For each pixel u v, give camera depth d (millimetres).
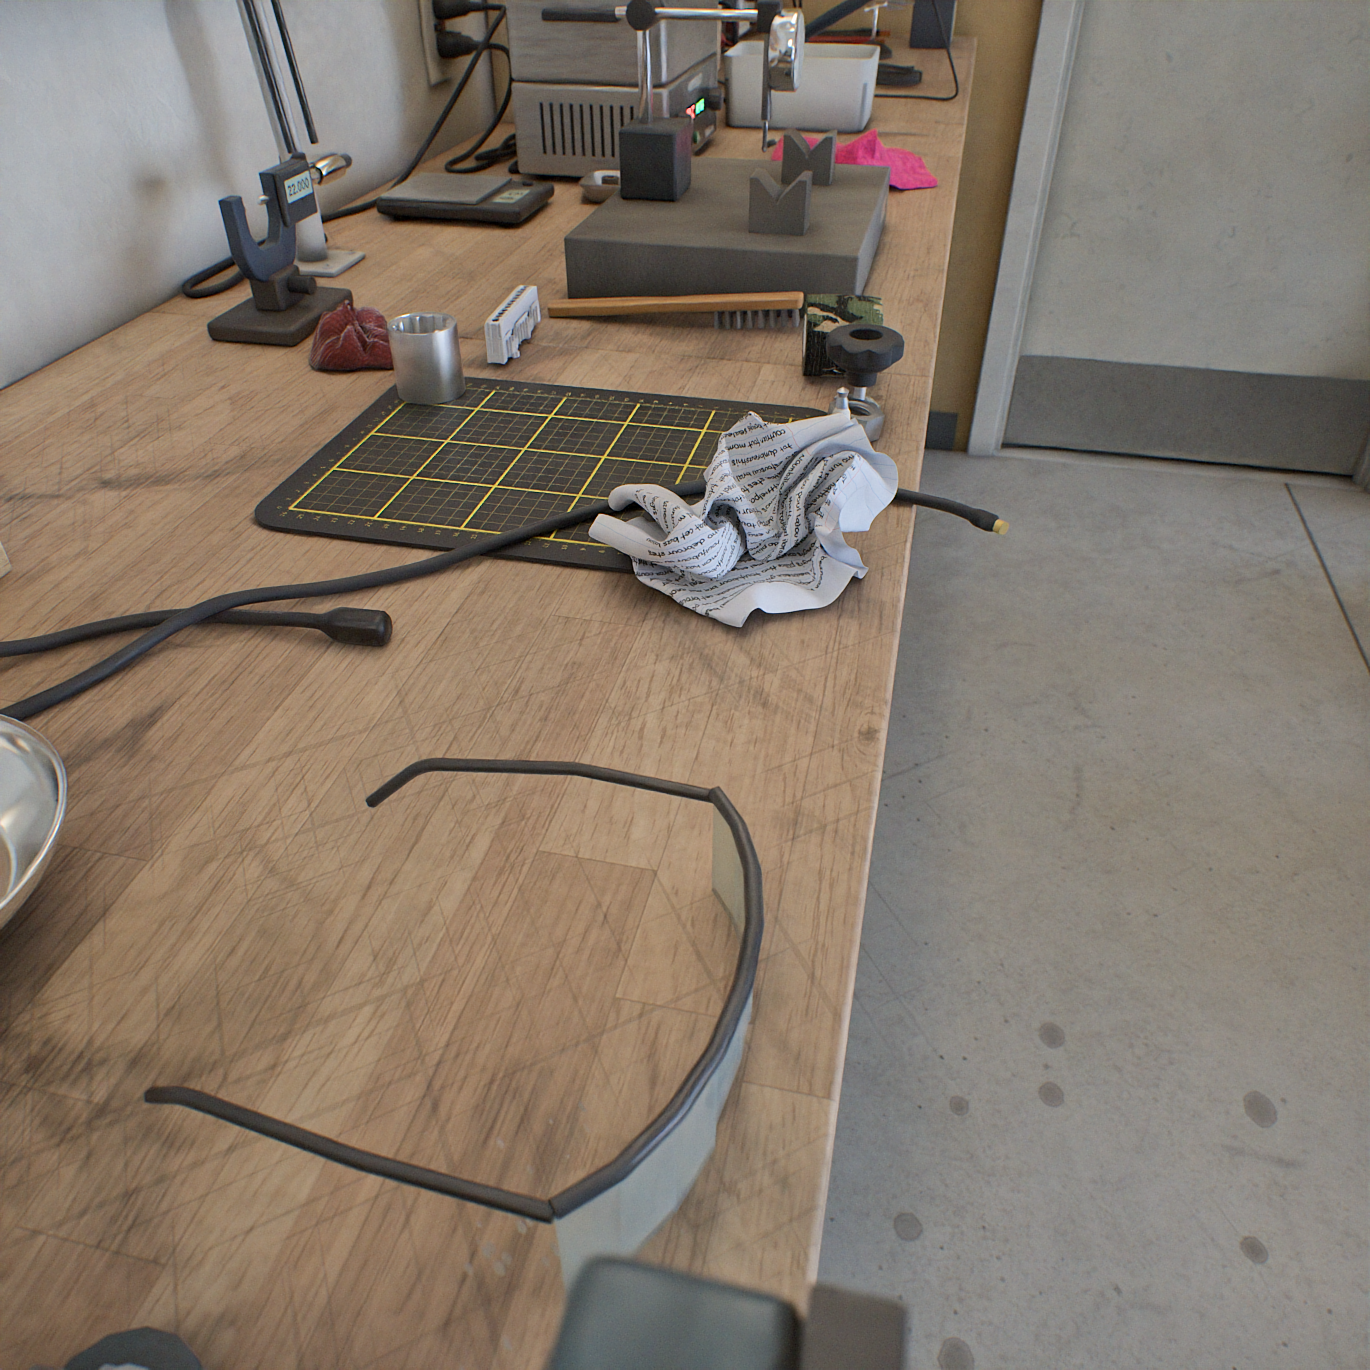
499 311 766
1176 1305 1123
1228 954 1481
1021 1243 1173
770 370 766
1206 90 2208
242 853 396
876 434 671
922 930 1514
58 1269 280
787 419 691
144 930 368
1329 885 1580
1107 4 2161
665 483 621
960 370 2604
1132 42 2189
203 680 479
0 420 699
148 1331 258
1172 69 2200
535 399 717
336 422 696
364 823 408
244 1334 267
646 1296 115
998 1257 1162
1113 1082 1327
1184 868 1607
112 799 419
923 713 1897
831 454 549
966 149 2322
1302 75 2159
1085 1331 1104
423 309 869
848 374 692
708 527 521
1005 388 2605
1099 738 1843
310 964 356
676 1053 330
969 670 1996
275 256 810
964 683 1965
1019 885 1580
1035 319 2546
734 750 441
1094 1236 1179
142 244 857
